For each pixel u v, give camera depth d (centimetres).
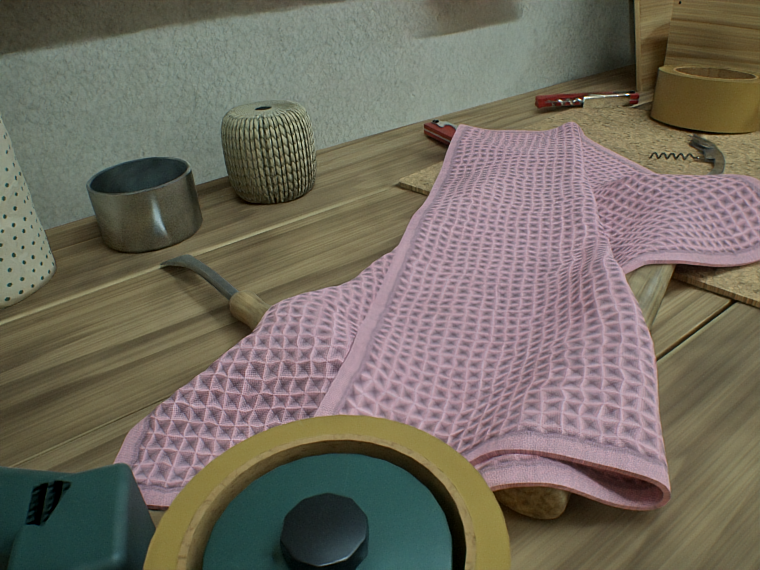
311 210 48.2
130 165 46.9
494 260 38.1
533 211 42.8
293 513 16.4
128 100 49.0
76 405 29.5
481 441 23.4
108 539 17.9
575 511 22.8
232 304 33.8
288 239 44.0
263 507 17.6
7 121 44.2
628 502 21.7
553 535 21.9
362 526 15.9
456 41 67.3
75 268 42.1
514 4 70.3
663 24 73.1
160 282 39.6
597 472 22.0
